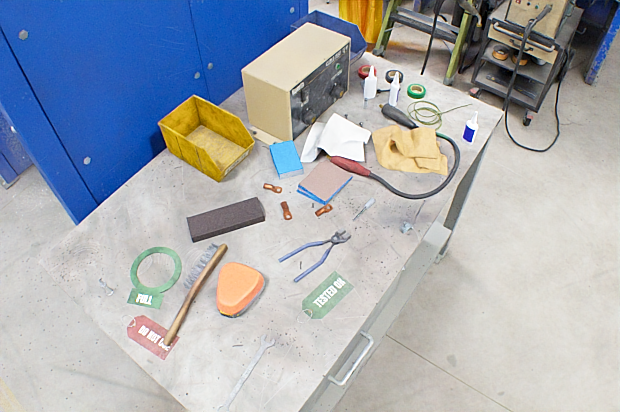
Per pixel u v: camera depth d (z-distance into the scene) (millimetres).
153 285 1094
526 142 2599
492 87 2673
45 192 2427
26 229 2271
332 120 1372
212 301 1068
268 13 1554
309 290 1084
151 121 1350
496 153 2544
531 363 1807
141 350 992
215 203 1245
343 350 993
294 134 1351
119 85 1177
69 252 1153
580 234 2197
